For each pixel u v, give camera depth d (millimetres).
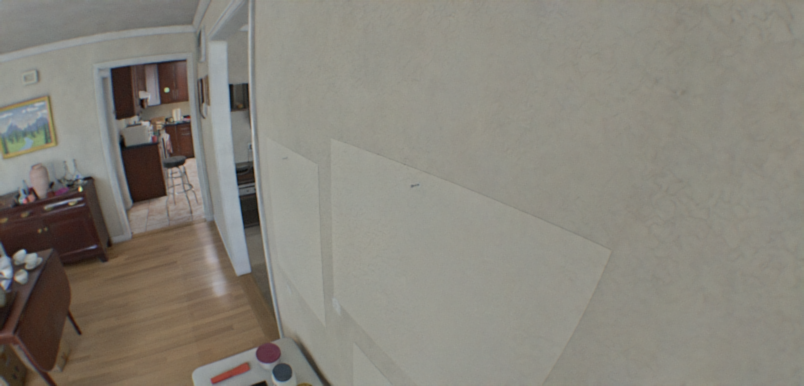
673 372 162
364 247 559
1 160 1753
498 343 336
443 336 421
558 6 203
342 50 489
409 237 444
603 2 170
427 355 463
